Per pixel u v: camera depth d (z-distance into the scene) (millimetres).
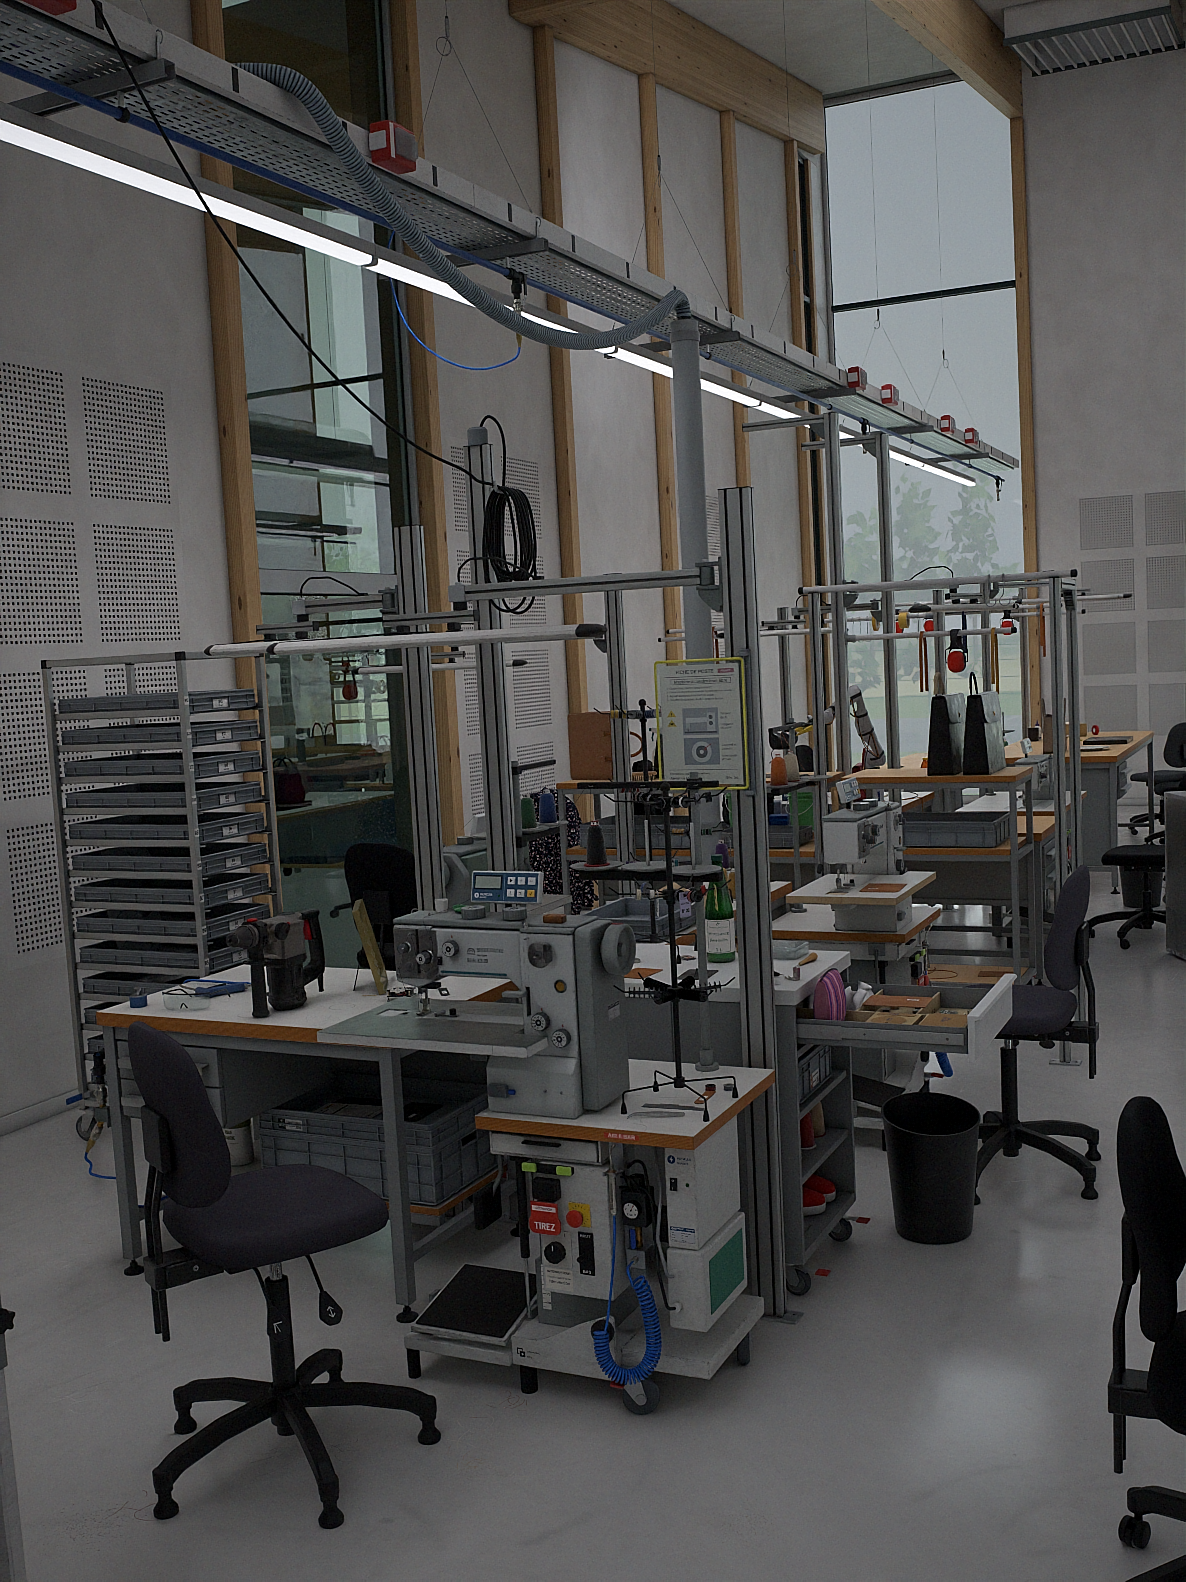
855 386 9034
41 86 3522
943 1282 4087
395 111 8406
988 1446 3238
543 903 5431
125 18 3598
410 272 5480
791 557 14549
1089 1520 2941
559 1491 3155
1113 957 8011
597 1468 3238
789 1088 3949
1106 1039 6420
